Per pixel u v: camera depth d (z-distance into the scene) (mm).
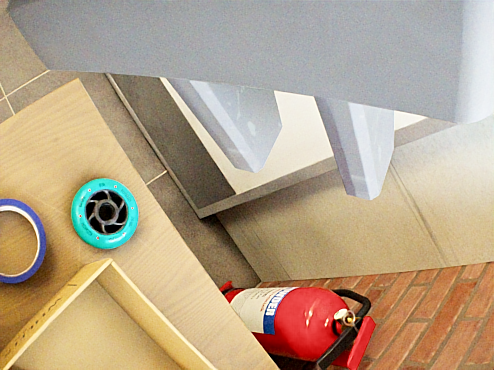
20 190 458
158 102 1210
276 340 809
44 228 466
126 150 1358
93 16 67
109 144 530
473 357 597
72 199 492
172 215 1401
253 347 580
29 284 443
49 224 471
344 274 1166
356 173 108
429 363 662
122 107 1376
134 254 521
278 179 1026
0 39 1161
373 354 786
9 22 1184
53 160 487
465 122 55
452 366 614
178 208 1417
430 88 52
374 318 902
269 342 834
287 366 926
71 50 79
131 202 508
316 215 1108
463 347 636
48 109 493
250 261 1500
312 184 1053
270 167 1025
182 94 103
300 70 60
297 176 972
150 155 1400
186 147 1239
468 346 632
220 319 563
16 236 445
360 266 1099
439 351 673
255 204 1276
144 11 61
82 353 456
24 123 472
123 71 79
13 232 444
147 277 524
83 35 73
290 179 995
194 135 1174
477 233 785
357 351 647
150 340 504
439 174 781
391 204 910
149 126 1327
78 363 450
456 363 613
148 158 1394
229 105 109
